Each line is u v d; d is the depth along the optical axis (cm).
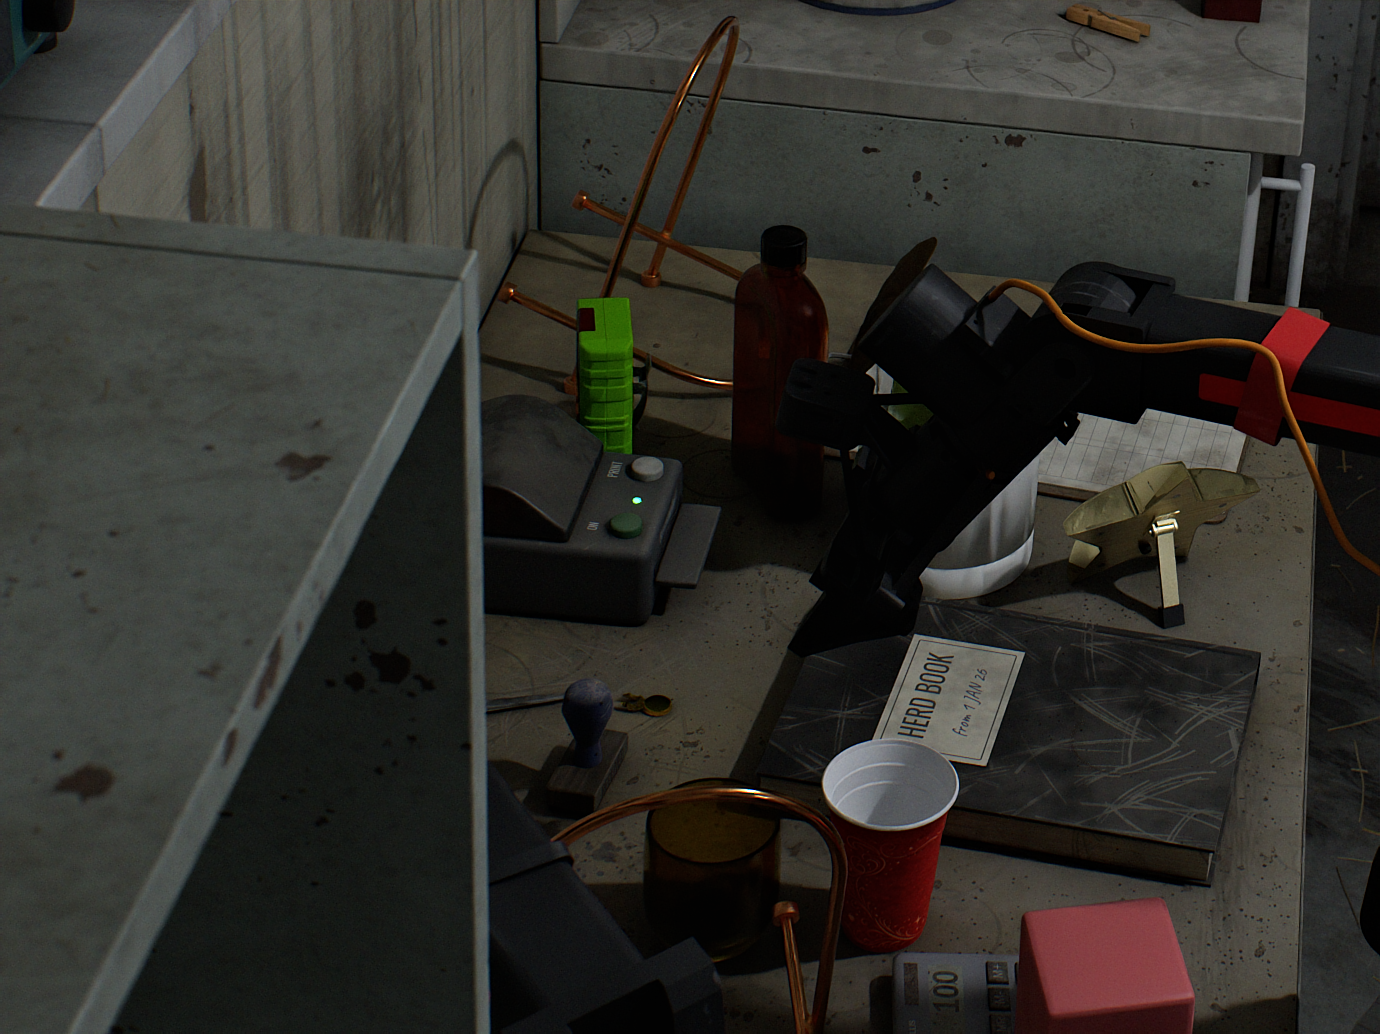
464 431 97.1
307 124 193.6
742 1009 183.6
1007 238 261.6
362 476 85.4
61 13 156.3
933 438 173.9
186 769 74.4
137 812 73.0
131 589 80.1
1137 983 162.6
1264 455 239.1
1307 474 237.3
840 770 187.4
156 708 76.2
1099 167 258.1
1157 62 262.1
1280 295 406.5
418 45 218.1
